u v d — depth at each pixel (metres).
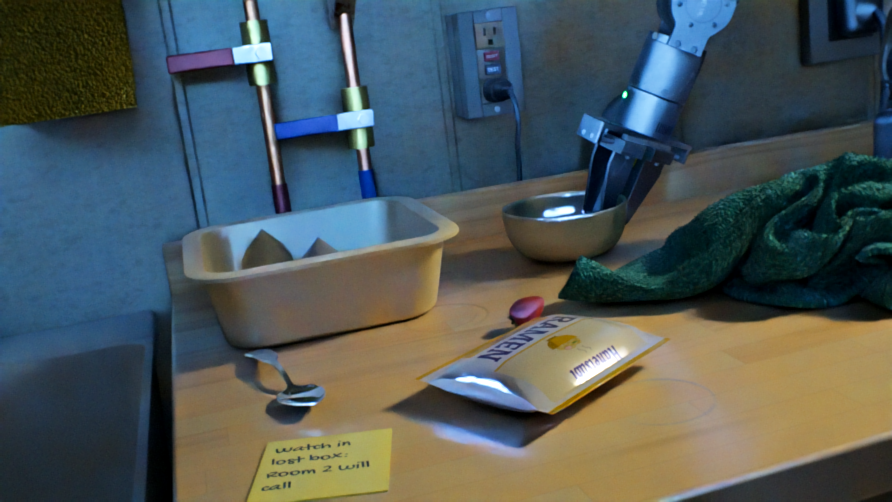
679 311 0.692
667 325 0.667
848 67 1.235
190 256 0.767
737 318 0.662
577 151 1.151
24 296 1.007
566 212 0.935
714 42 1.173
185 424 0.599
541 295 0.775
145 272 1.038
